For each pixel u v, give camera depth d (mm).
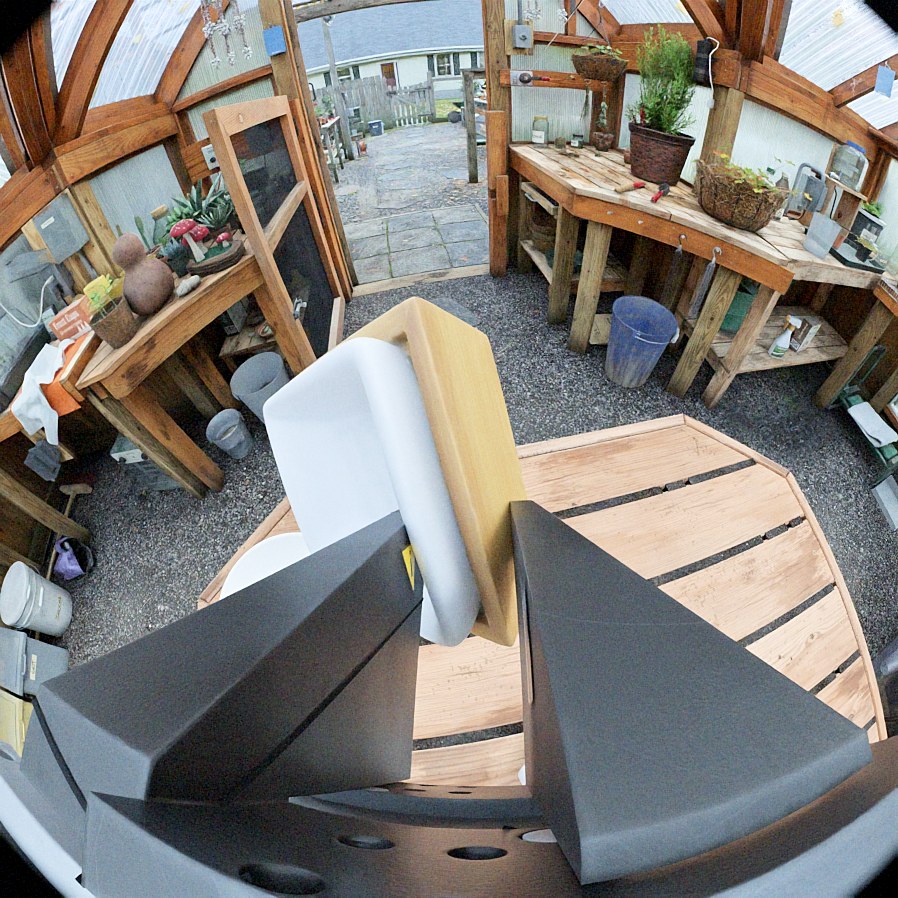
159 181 1090
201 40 741
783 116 739
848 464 1189
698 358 1283
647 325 1460
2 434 694
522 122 1463
